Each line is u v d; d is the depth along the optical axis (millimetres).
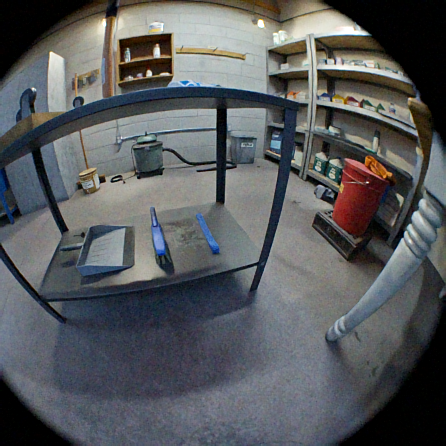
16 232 1000
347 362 324
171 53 1136
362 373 253
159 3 602
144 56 1155
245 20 971
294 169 2018
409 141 473
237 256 573
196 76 1495
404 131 464
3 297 435
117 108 214
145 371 394
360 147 853
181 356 450
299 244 866
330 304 550
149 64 1242
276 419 236
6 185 994
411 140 445
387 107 547
